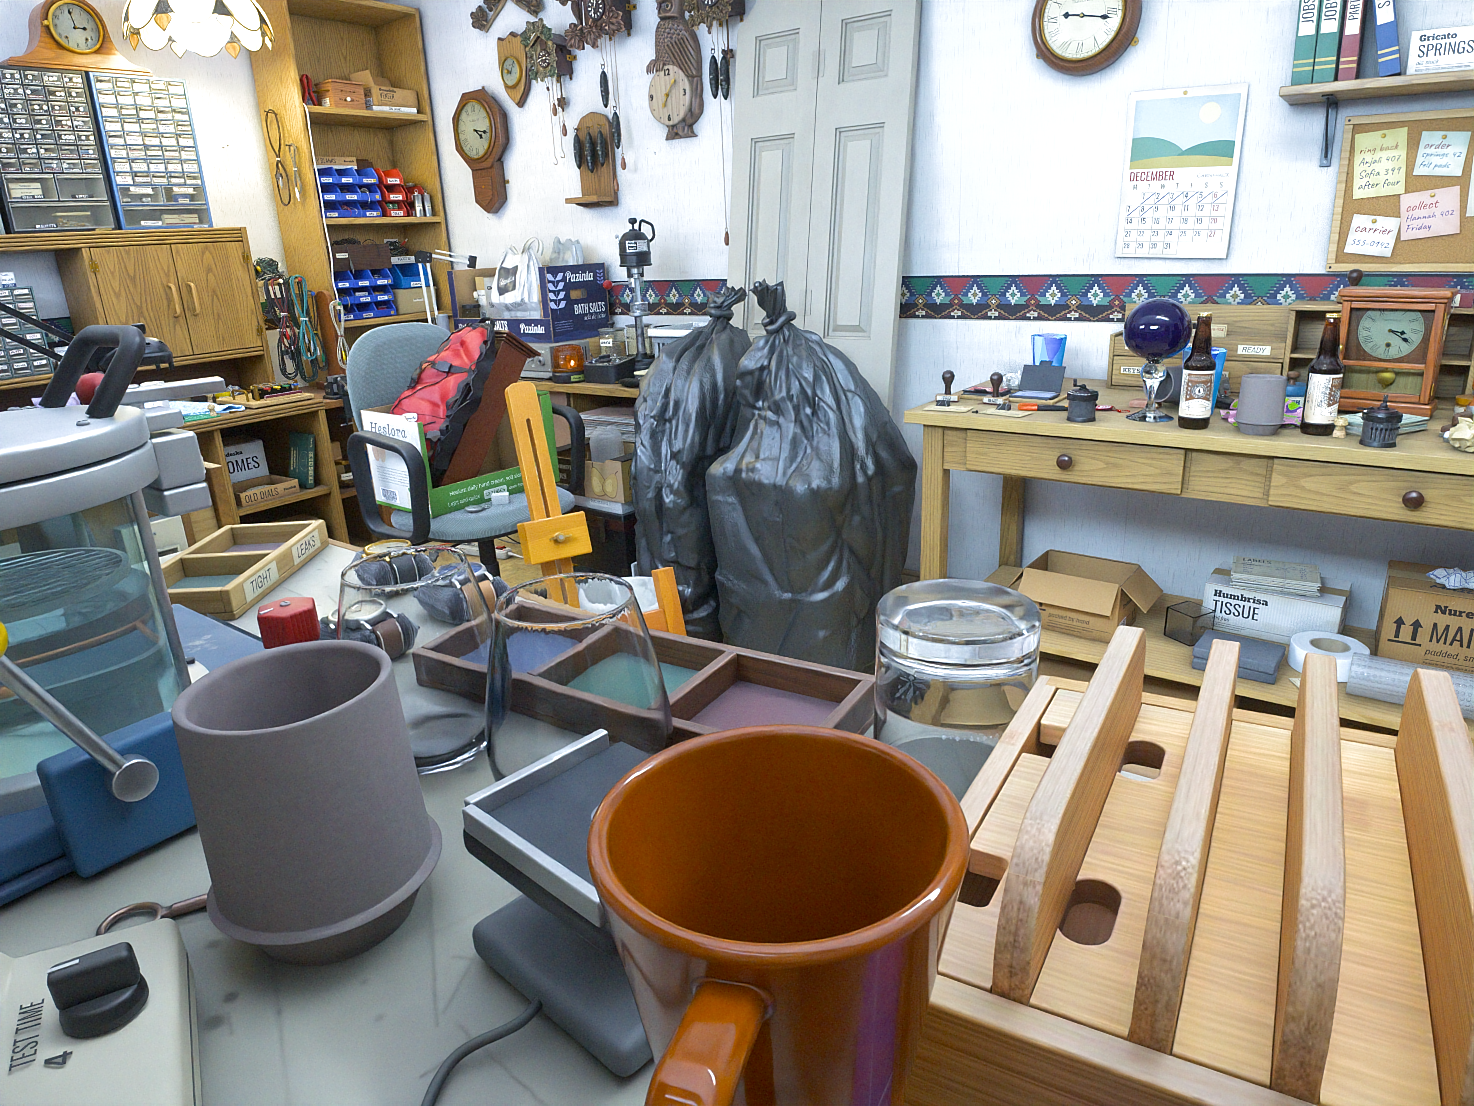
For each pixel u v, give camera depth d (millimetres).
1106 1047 218
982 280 2583
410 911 377
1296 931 205
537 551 1239
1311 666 318
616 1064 289
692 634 2618
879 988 163
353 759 328
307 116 3308
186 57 3242
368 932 348
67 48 2748
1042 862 236
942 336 2703
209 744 309
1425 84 1745
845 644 2295
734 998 152
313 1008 329
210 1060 307
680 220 3154
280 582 776
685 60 2908
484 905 380
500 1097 291
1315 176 2043
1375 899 260
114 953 275
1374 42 1906
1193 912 229
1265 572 2135
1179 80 2150
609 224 3351
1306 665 320
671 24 2887
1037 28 2258
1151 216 2267
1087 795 280
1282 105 2041
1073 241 2405
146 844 415
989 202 2507
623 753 369
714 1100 131
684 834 220
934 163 2567
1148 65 2179
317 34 3575
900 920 160
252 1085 297
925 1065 242
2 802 401
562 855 307
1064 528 2647
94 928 373
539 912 348
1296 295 2134
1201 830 233
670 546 2545
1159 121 2197
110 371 436
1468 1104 182
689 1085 132
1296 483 1691
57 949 305
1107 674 322
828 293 2715
